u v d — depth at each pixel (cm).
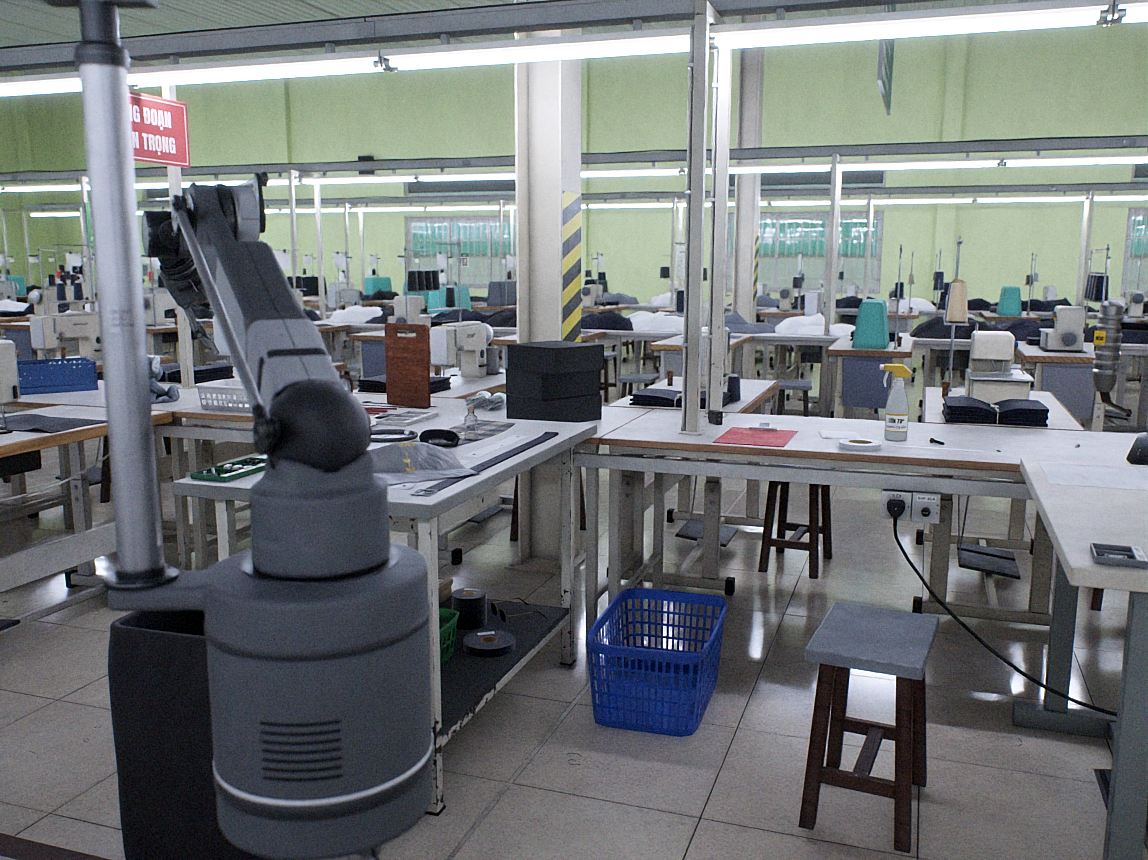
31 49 421.6
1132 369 1133.0
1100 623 373.2
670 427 352.5
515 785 256.7
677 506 549.1
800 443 322.3
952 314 399.4
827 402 835.7
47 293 914.4
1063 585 280.0
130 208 120.7
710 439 329.0
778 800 250.0
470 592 315.1
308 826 124.5
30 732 284.7
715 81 358.6
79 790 253.7
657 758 270.9
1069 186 1157.0
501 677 277.6
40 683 317.6
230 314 152.2
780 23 323.2
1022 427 355.2
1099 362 220.1
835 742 263.8
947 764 268.1
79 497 400.1
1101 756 272.8
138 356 123.4
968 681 321.3
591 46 345.6
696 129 323.0
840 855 226.9
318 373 135.9
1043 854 227.6
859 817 242.5
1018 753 274.3
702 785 257.0
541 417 356.1
